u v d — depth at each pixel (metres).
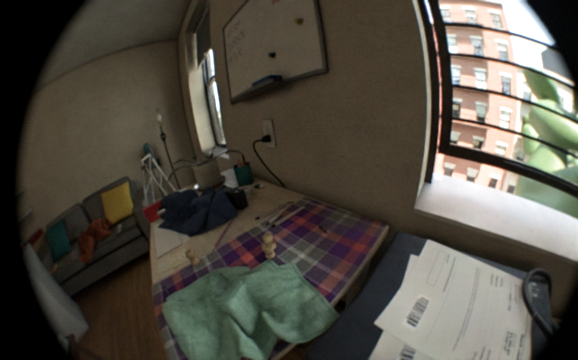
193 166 0.754
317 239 0.395
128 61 0.929
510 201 0.270
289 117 0.534
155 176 1.613
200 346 0.151
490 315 0.098
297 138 0.549
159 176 1.756
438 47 0.260
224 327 0.196
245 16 0.437
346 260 0.325
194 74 1.312
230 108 0.806
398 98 0.287
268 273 0.275
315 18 0.298
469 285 0.161
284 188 0.679
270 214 0.518
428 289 0.187
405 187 0.357
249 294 0.243
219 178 0.802
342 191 0.505
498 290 0.121
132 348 0.371
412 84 0.252
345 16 0.256
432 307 0.159
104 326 0.377
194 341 0.155
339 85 0.367
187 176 2.073
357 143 0.406
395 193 0.382
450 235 0.301
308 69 0.396
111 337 0.340
